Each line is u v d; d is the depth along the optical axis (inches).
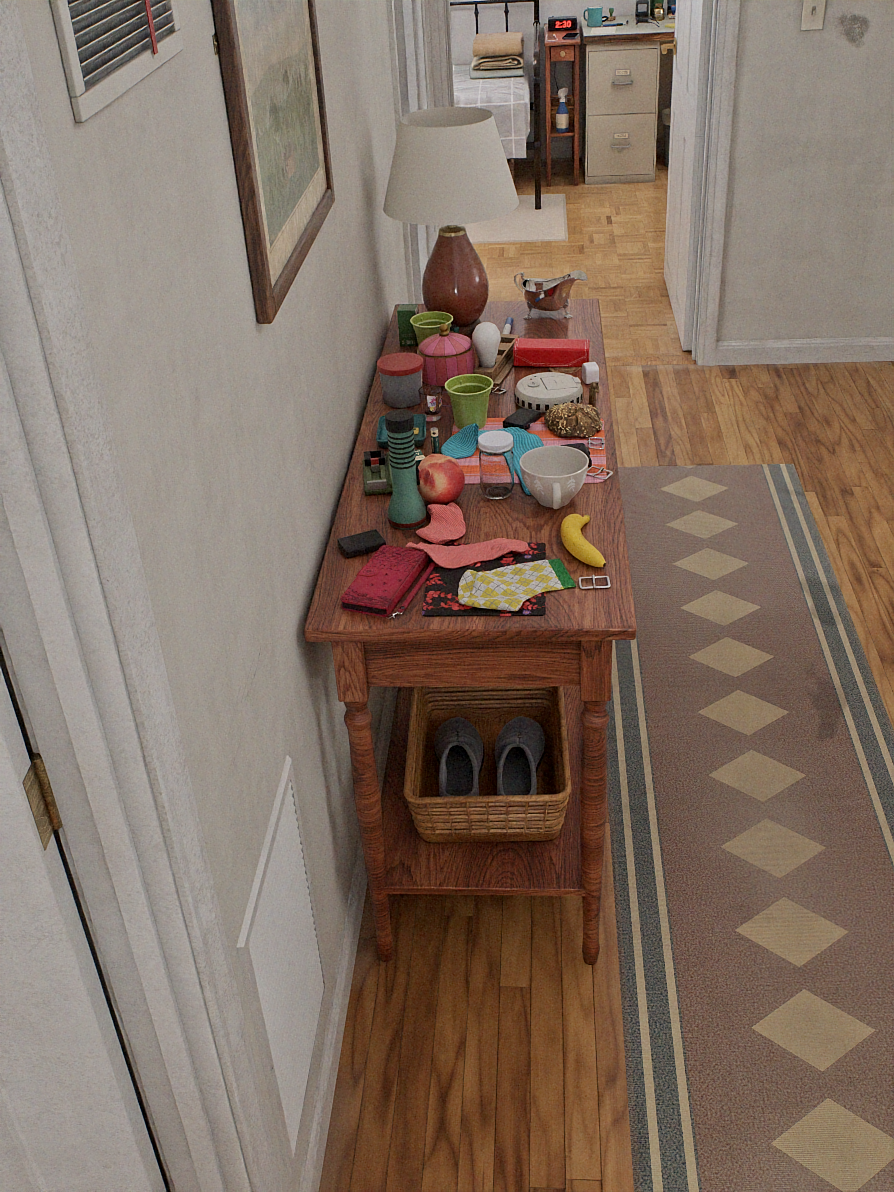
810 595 128.18
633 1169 76.27
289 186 69.95
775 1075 81.15
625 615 71.84
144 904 49.30
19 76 33.96
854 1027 83.92
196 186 53.22
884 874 95.36
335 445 87.75
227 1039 55.42
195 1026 54.14
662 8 258.44
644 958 89.79
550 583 74.85
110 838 47.33
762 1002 86.03
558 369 102.72
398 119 124.73
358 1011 87.36
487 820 87.87
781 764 106.57
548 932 92.46
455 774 95.03
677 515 143.60
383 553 77.64
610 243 230.31
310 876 77.13
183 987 52.70
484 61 255.88
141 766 45.72
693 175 169.85
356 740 78.87
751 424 162.94
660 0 261.58
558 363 102.52
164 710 46.31
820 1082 80.54
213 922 52.76
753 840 99.15
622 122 257.55
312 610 74.06
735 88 159.34
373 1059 83.97
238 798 59.44
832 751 107.63
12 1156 57.66
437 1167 77.11
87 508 39.85
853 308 174.46
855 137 161.72
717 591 129.75
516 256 226.85
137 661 43.74
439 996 88.08
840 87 158.46
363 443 92.89
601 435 91.68
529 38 271.88
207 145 55.02
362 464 89.97
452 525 81.39
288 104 69.88
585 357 101.93
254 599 63.06
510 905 94.90
